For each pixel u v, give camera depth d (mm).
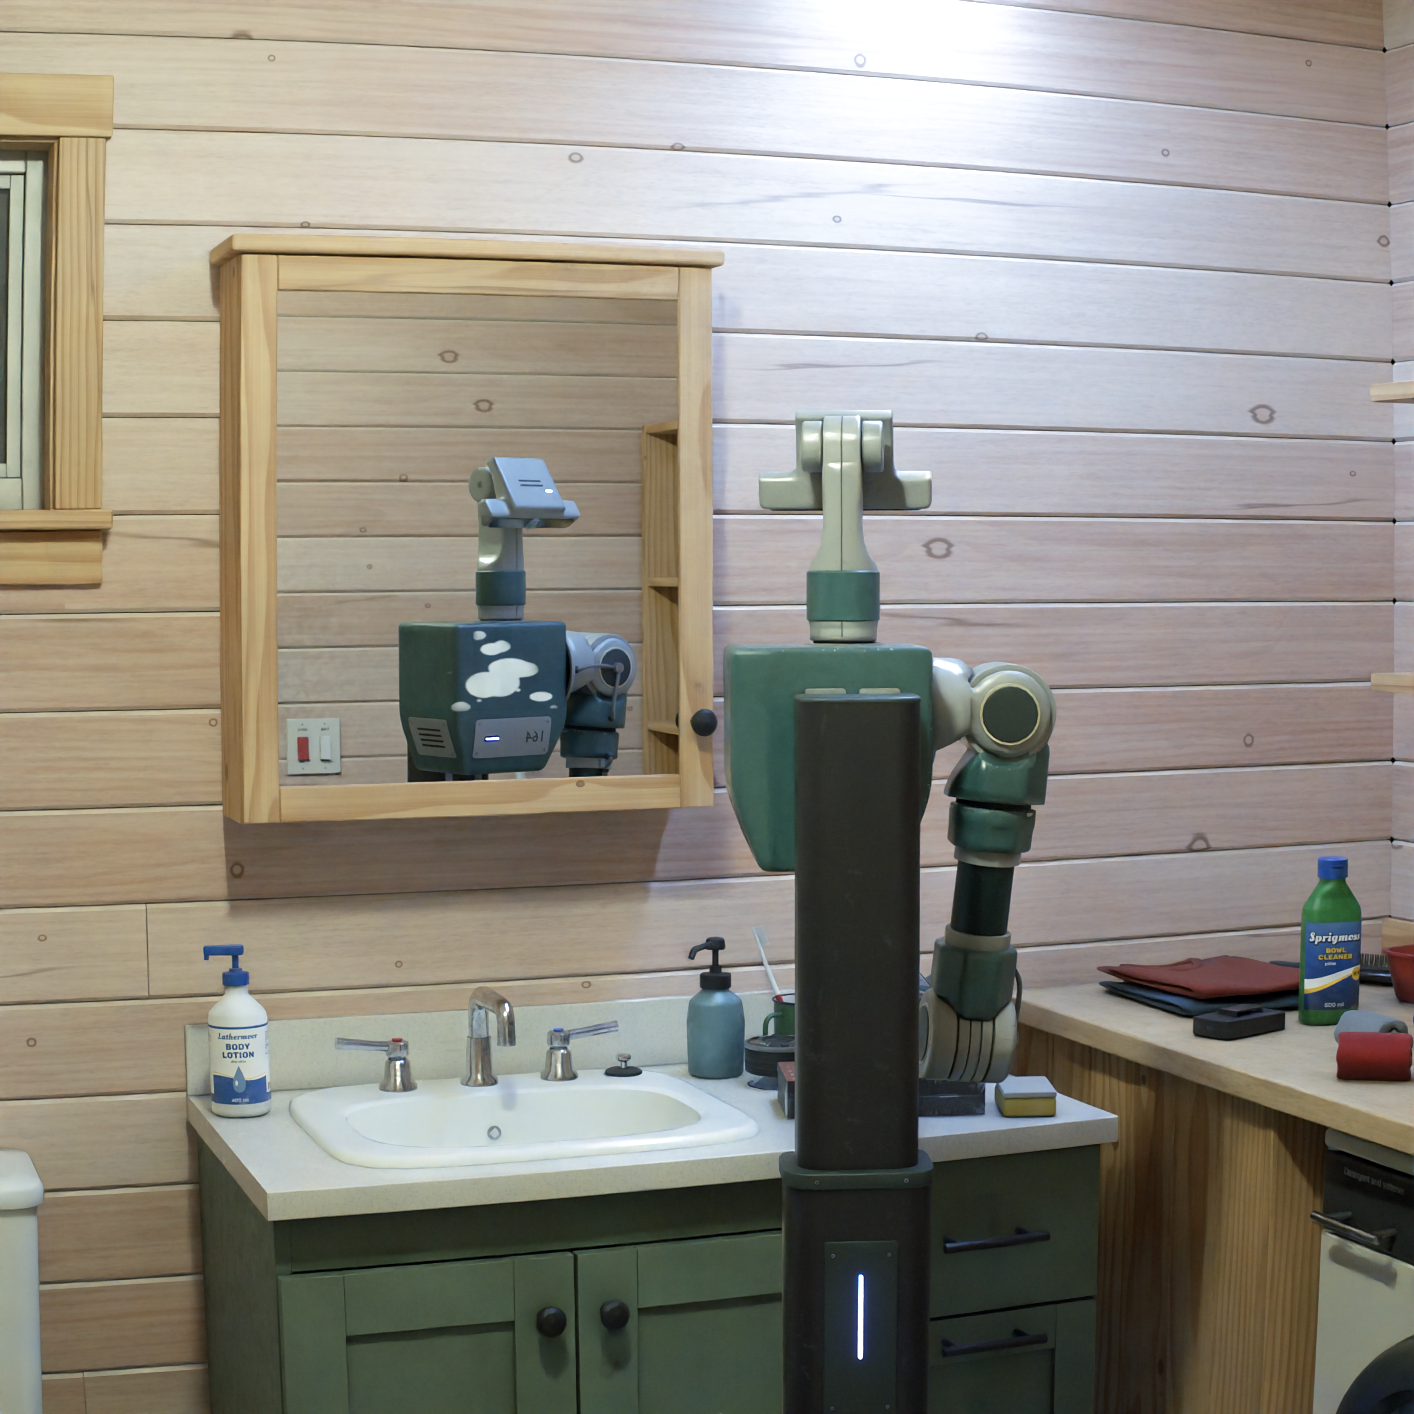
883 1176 2418
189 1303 3143
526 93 3240
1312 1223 2958
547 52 3252
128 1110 3107
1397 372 3733
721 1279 2843
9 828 3040
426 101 3192
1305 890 3723
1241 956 3686
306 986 3185
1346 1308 2860
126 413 3073
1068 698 3561
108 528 3030
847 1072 2428
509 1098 3118
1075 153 3533
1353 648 3736
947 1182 2941
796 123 3377
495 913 3272
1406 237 3696
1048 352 3528
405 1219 2725
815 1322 2424
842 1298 2422
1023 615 3530
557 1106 3138
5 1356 2862
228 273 3050
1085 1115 3010
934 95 3450
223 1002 3005
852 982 2424
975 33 3469
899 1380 2430
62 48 3019
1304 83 3670
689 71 3319
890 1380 2428
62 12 3017
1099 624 3575
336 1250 2698
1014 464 3516
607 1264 2792
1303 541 3696
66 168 3014
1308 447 3693
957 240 3471
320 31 3137
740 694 2493
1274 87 3651
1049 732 2579
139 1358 3121
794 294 3386
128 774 3092
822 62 3387
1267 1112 2940
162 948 3116
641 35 3293
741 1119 2956
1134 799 3608
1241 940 3685
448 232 3216
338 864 3194
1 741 3033
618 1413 2804
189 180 3087
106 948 3090
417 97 3187
